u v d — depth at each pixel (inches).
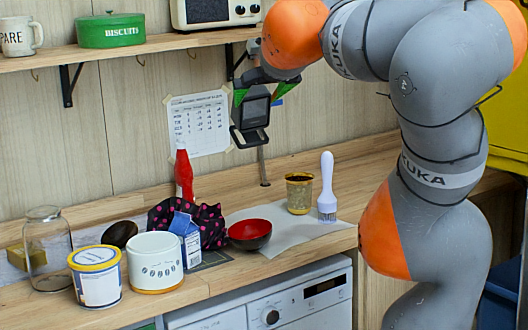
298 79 58.01
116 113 75.26
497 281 80.46
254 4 75.72
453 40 34.16
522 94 68.79
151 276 58.70
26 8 67.15
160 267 58.62
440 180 41.00
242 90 57.44
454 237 45.70
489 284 74.64
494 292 74.01
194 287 60.26
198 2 72.89
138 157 78.01
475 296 47.77
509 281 81.86
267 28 48.21
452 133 37.34
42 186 72.30
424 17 36.32
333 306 73.89
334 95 92.52
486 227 46.97
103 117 74.50
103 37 64.81
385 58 40.68
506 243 87.95
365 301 75.37
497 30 34.89
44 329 54.14
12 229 70.69
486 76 35.07
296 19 46.38
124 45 65.56
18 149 69.94
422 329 48.27
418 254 45.78
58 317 55.97
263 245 66.41
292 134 89.94
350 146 95.28
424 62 34.36
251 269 63.30
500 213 85.66
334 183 86.13
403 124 38.48
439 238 45.66
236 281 62.51
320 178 88.34
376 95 96.95
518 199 86.31
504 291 72.97
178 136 80.28
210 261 65.15
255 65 82.56
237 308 66.28
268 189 85.09
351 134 95.90
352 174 89.32
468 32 34.36
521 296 53.35
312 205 78.87
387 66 41.02
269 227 68.01
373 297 75.48
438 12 35.84
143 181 79.07
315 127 91.89
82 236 72.65
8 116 68.59
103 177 76.10
